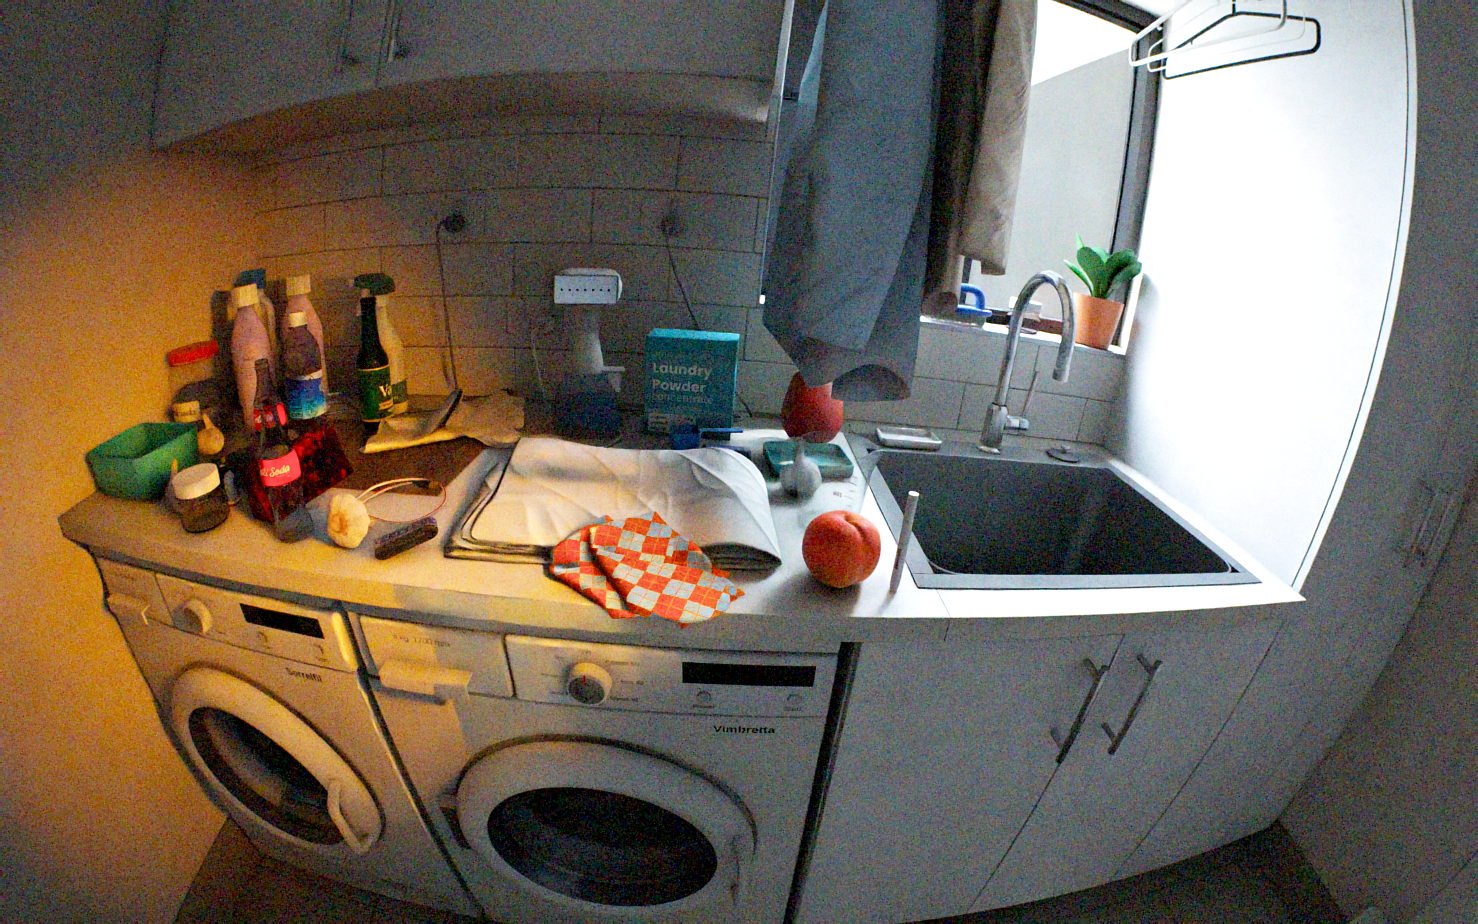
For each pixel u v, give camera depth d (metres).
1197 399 0.958
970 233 0.486
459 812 0.663
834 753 0.705
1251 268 0.801
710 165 0.957
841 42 0.443
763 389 1.139
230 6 0.419
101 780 0.411
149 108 0.436
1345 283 0.606
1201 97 0.853
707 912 0.881
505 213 0.942
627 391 1.111
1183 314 0.990
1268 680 0.776
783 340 0.942
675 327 1.072
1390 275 0.521
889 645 0.624
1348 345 0.612
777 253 0.951
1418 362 0.560
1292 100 0.633
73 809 0.319
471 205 0.918
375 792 0.696
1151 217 1.176
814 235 0.511
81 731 0.395
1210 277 0.907
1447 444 0.636
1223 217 0.854
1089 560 1.134
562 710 0.644
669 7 0.579
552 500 0.679
